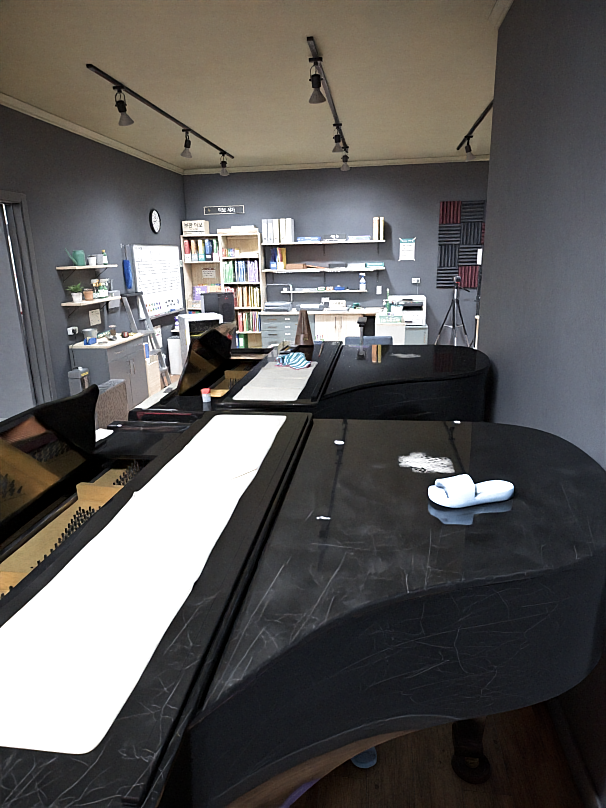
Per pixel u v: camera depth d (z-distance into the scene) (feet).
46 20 9.420
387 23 9.895
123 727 2.131
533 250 7.277
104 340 17.538
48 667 2.449
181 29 9.933
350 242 25.204
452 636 3.270
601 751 4.874
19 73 12.051
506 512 3.949
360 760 5.582
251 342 27.823
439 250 25.245
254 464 4.761
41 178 15.254
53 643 2.601
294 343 11.171
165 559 3.300
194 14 9.330
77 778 1.927
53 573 3.190
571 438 5.747
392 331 17.522
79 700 2.261
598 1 5.205
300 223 25.917
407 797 5.276
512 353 8.329
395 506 4.085
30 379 15.657
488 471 4.685
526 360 7.537
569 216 5.912
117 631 2.674
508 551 3.440
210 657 2.495
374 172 24.829
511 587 3.260
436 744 5.834
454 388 8.438
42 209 15.321
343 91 14.000
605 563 3.571
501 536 3.621
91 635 2.650
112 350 16.848
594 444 5.137
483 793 5.296
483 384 8.912
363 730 3.228
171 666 2.442
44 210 15.412
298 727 2.880
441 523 3.813
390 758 5.686
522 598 3.302
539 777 5.442
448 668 3.332
